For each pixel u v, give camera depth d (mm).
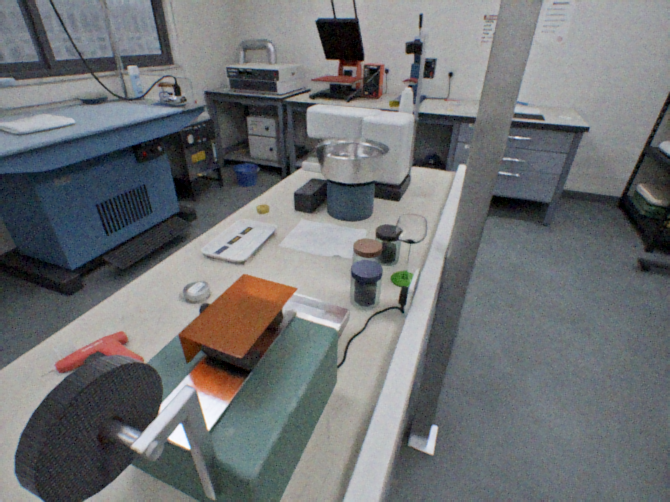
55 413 282
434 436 1389
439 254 972
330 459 560
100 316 828
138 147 2332
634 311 2042
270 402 475
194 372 508
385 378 691
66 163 1828
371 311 854
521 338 1852
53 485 289
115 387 326
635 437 1406
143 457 304
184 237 2695
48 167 1755
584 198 3369
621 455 1346
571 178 3333
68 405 286
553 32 2884
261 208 1287
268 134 3733
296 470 545
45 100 2360
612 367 1699
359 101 3209
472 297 2131
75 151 1857
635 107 2915
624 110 2951
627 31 2720
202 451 386
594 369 1687
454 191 1353
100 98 2498
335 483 530
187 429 363
